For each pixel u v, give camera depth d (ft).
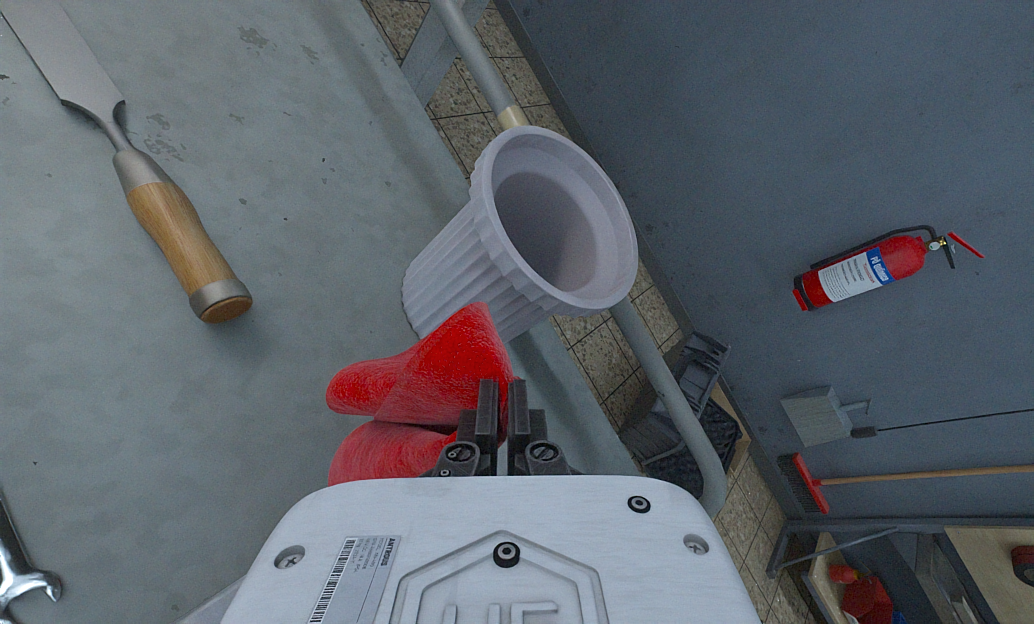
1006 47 4.346
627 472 1.805
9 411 0.879
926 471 6.188
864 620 7.074
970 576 6.518
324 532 0.314
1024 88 4.381
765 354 6.964
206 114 1.248
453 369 0.619
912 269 5.018
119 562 0.902
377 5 5.724
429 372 0.628
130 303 1.028
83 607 0.861
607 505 0.348
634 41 6.238
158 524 0.948
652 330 7.169
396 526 0.319
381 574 0.283
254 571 0.291
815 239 5.906
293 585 0.278
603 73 6.677
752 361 7.140
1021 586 5.887
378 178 1.517
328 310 1.288
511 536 0.319
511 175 1.159
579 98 7.063
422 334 1.399
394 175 1.559
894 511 6.765
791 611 7.187
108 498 0.918
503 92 1.529
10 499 0.849
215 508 1.009
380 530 0.315
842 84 5.115
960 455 5.943
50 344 0.936
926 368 5.759
